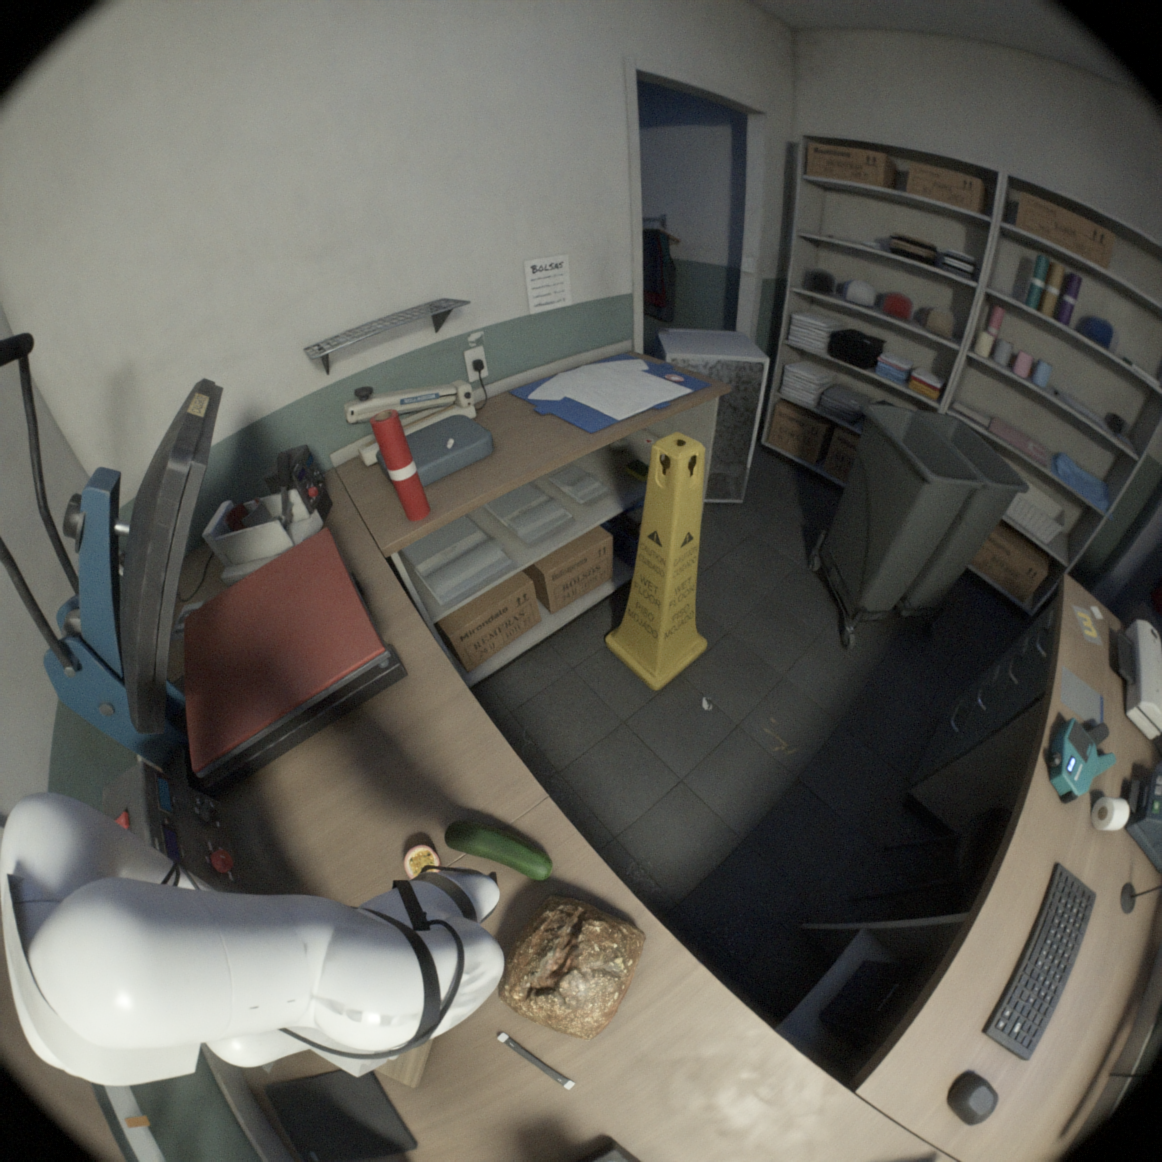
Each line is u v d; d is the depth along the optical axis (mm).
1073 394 1041
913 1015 269
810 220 1590
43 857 76
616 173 1151
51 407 505
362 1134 199
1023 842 373
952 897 872
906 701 1416
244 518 798
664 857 1172
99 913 62
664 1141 216
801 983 825
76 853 97
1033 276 846
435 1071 289
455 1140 217
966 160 727
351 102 573
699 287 2575
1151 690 377
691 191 2098
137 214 425
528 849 475
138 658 314
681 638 1558
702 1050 304
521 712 1561
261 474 1081
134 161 325
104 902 68
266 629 609
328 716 626
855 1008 454
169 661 737
